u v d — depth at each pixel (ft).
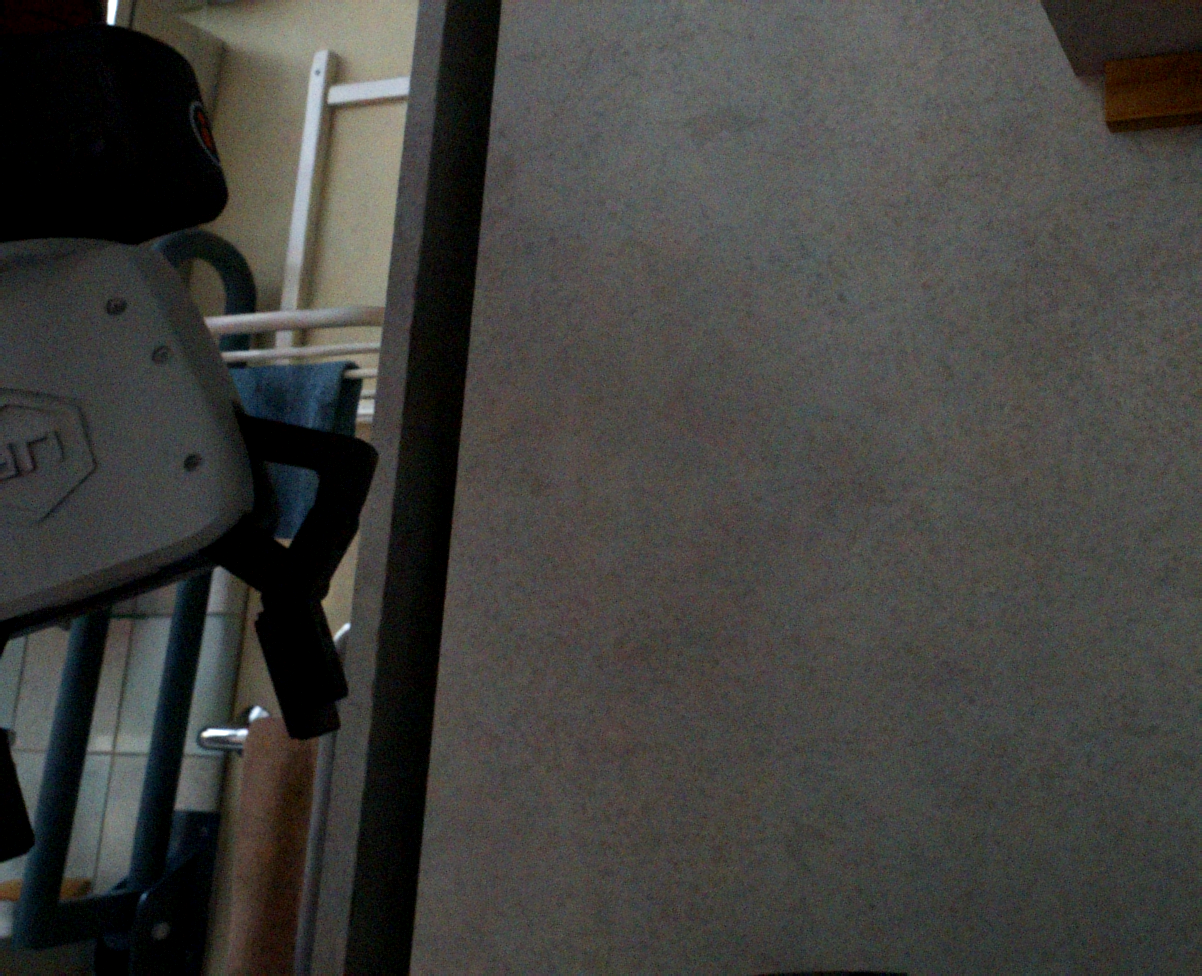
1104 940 1.600
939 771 1.699
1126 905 1.603
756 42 2.024
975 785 1.683
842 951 1.681
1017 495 1.754
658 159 2.023
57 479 1.221
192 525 1.236
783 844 1.732
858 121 1.945
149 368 1.263
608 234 2.017
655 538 1.881
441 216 2.169
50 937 3.986
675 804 1.784
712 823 1.764
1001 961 1.627
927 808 1.693
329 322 2.964
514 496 1.957
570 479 1.939
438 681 1.922
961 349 1.822
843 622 1.778
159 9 5.034
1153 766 1.631
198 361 1.294
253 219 5.088
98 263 1.280
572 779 1.832
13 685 4.865
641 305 1.973
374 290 4.859
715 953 1.723
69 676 4.132
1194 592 1.665
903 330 1.851
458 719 1.899
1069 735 1.666
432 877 1.854
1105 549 1.707
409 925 1.999
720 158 1.994
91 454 1.229
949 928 1.652
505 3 2.171
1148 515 1.702
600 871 1.791
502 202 2.083
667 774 1.796
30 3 1.325
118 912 4.219
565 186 2.058
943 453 1.795
